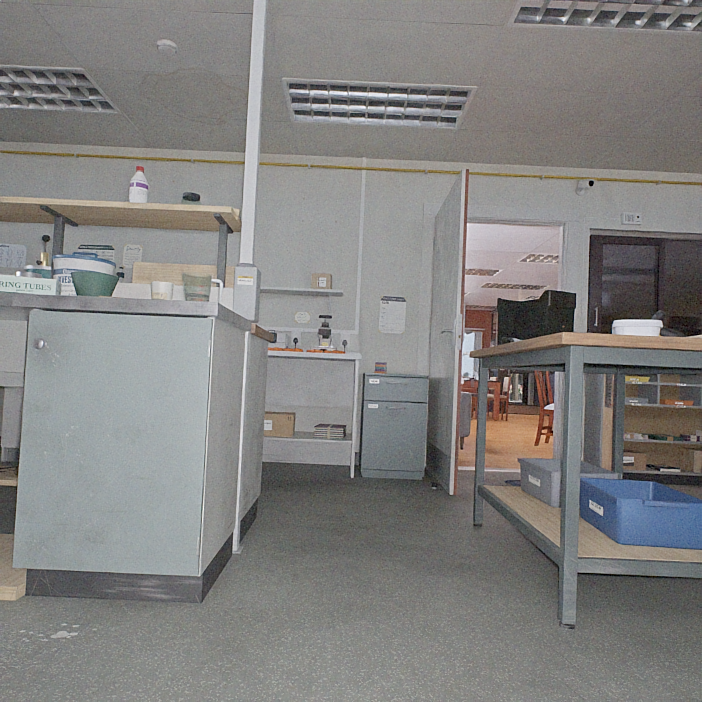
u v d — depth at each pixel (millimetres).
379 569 2084
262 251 4620
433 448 4175
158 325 1664
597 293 4664
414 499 3330
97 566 1636
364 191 4620
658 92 3429
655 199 4645
